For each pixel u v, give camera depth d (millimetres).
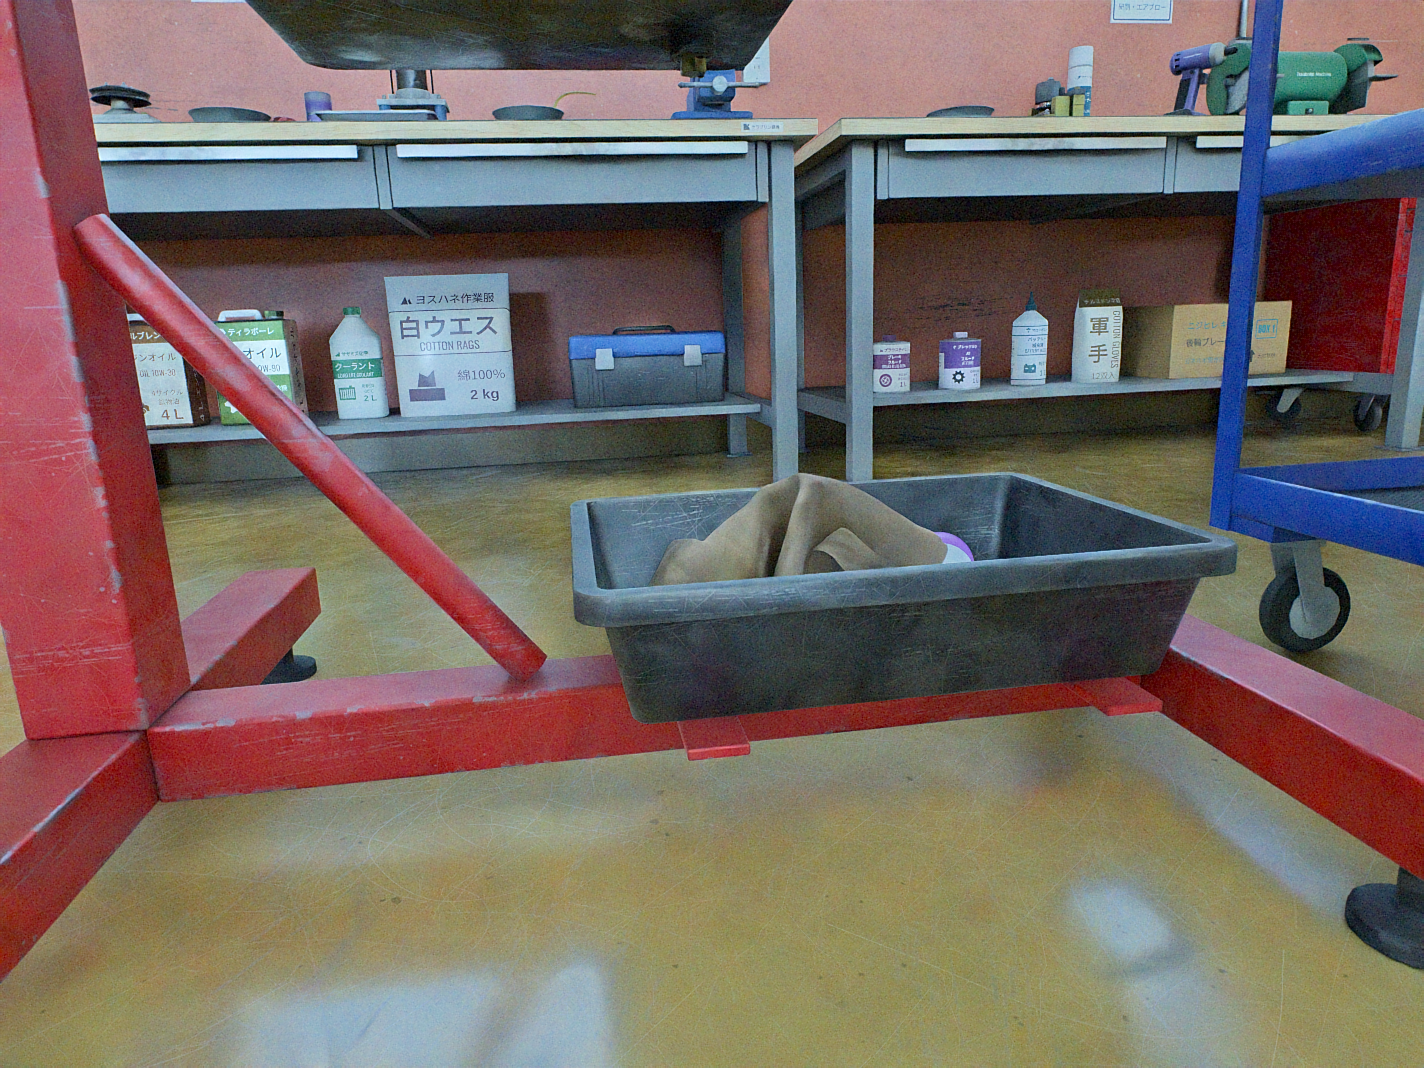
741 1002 518
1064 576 571
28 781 560
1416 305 2241
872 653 590
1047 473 2185
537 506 2020
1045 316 2834
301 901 628
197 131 1708
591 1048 489
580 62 673
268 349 2141
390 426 2086
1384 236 2478
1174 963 536
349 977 551
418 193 1835
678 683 576
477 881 643
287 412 623
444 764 670
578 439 2695
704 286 2656
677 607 537
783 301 1992
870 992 522
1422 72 2849
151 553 650
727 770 789
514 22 581
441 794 767
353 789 781
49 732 617
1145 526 674
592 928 587
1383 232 2480
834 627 577
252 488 2426
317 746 653
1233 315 953
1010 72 2657
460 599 666
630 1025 504
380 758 662
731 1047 486
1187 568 583
